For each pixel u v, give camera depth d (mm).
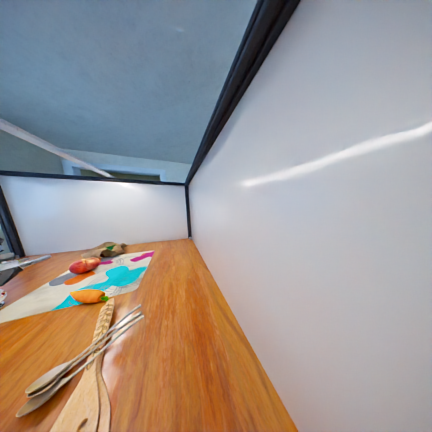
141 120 1313
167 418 159
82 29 642
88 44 701
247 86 180
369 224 80
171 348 238
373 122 74
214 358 221
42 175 675
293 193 128
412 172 64
